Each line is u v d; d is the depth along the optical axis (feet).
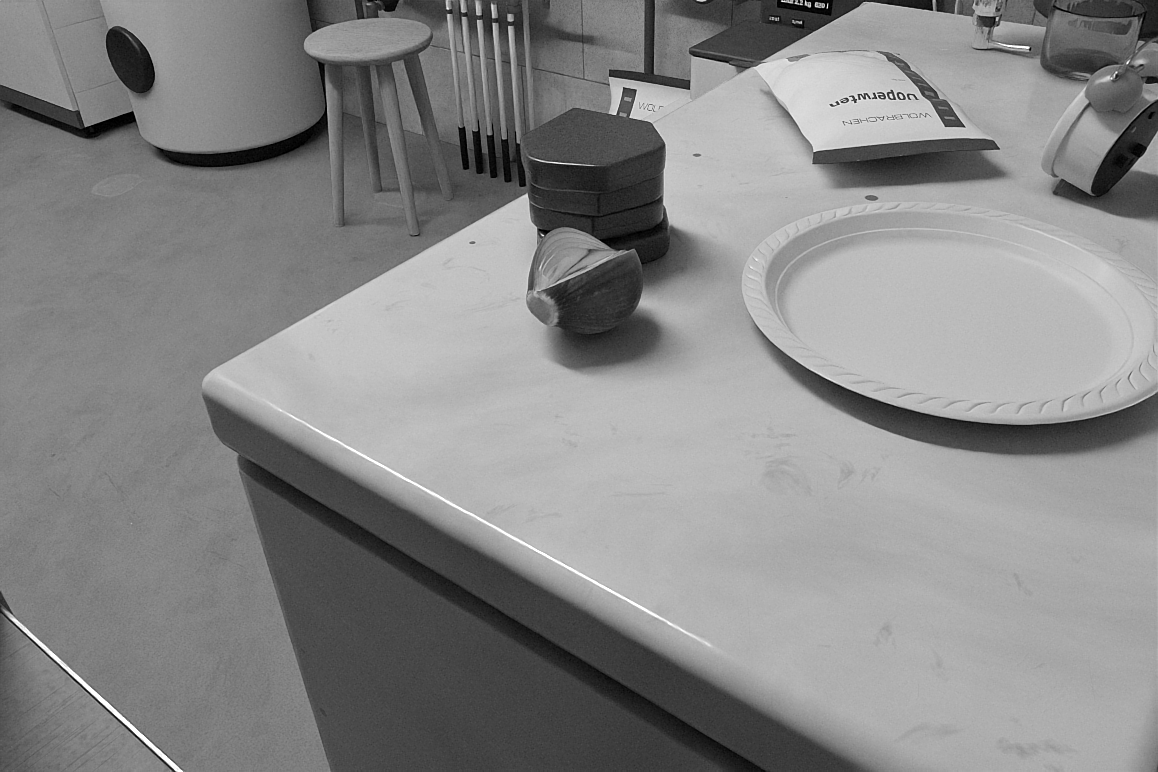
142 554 5.498
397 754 2.295
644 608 1.449
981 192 2.522
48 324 7.544
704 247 2.336
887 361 1.927
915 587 1.459
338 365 1.988
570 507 1.625
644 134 2.199
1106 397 1.710
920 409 1.706
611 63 8.439
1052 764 1.219
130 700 4.705
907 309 2.078
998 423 1.677
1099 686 1.309
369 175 9.602
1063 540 1.526
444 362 1.983
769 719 1.333
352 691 2.277
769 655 1.369
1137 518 1.558
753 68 3.360
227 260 8.282
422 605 1.825
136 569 5.405
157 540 5.584
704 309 2.111
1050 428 1.747
